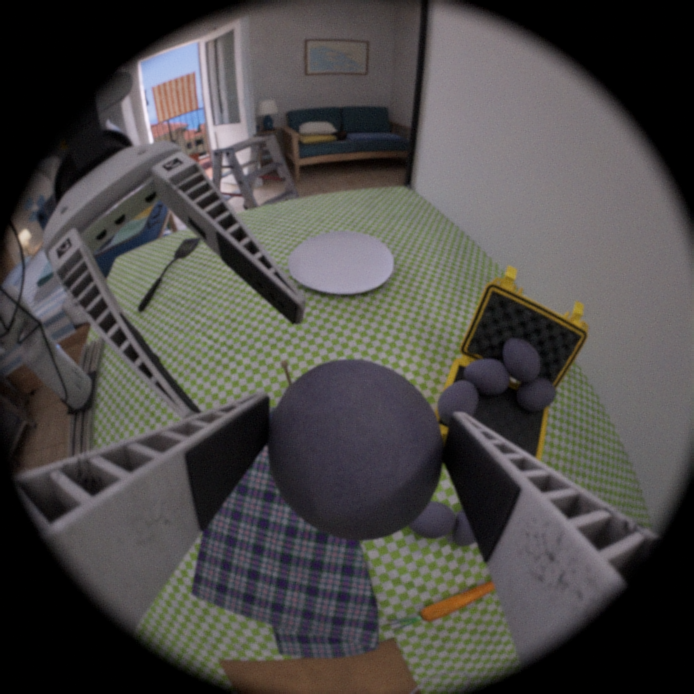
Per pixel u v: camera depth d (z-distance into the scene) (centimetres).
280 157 172.4
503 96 44.2
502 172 59.9
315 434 6.8
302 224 85.2
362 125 279.3
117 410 46.2
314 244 76.6
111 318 8.4
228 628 24.9
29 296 102.5
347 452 6.6
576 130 32.1
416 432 7.3
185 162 11.1
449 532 33.4
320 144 248.1
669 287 26.1
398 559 34.6
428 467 7.3
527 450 38.3
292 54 186.7
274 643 24.3
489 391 41.1
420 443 7.2
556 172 43.9
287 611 28.4
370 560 34.6
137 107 158.2
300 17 141.5
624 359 41.4
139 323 60.6
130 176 10.1
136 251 81.5
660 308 29.5
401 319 62.2
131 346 8.3
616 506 34.0
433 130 77.2
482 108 53.2
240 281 68.9
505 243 70.4
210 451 5.3
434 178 89.5
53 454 91.6
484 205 72.4
